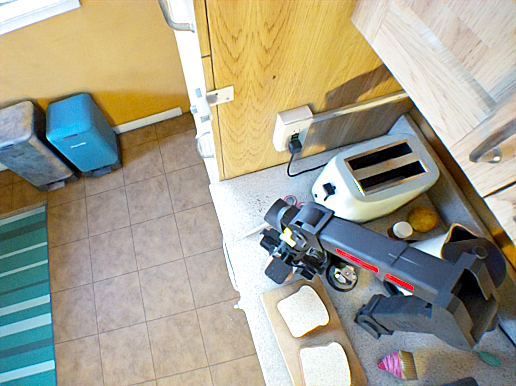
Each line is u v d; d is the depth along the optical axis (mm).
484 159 289
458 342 358
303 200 855
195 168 1994
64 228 1956
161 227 1858
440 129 356
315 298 718
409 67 377
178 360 1534
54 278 1823
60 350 1640
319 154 907
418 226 752
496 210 309
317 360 663
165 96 2001
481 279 339
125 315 1669
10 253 1936
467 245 540
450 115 336
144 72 1773
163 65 1760
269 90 590
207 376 1483
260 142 769
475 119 306
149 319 1642
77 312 1716
